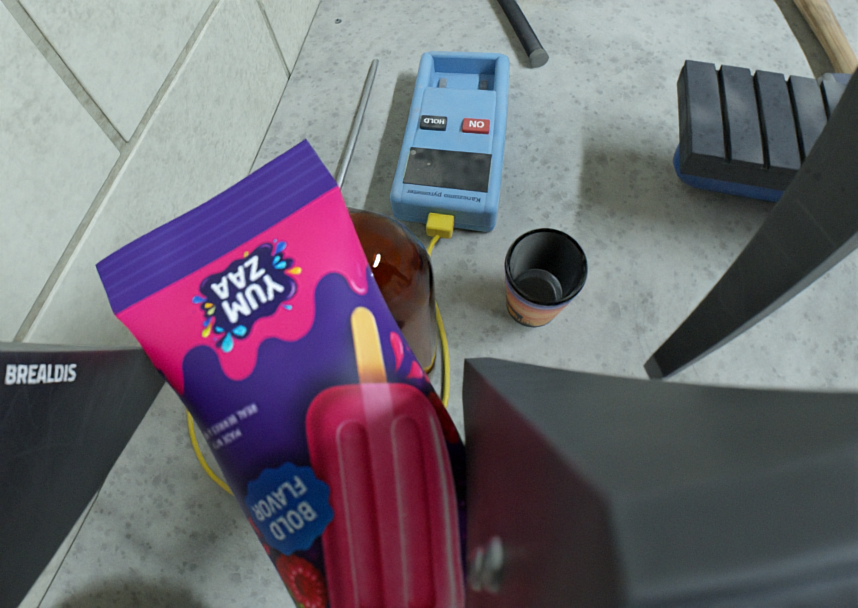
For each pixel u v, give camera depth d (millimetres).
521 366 65
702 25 335
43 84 262
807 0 265
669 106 311
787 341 173
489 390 52
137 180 329
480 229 321
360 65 482
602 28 386
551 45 400
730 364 188
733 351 191
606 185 302
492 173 318
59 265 279
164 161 351
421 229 348
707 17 336
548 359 251
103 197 307
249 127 451
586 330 250
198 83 380
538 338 262
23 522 67
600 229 285
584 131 336
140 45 324
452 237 334
